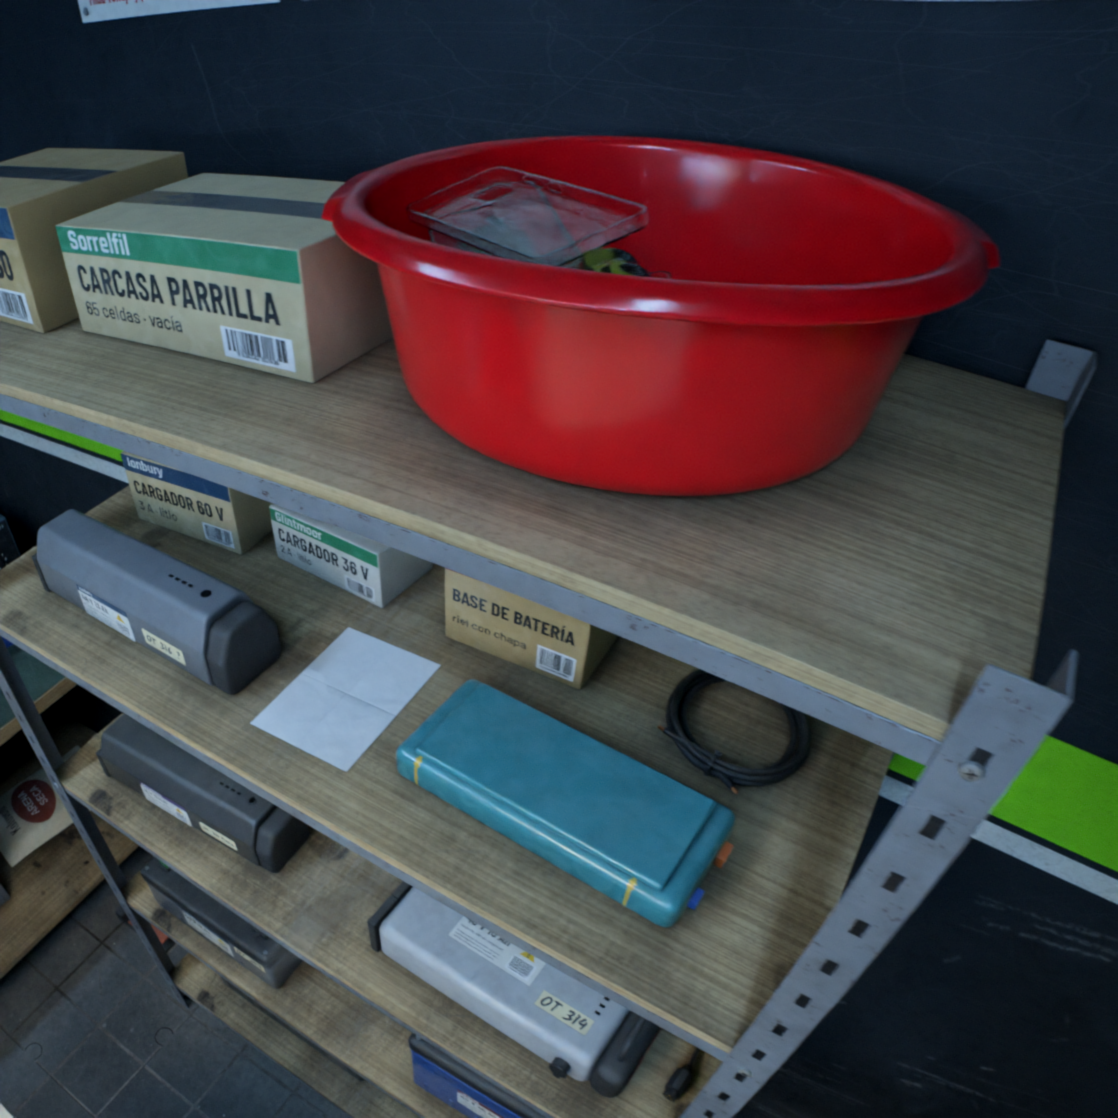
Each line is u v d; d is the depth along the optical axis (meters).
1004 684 0.306
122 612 0.948
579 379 0.402
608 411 0.411
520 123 0.693
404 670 0.925
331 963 1.099
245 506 1.060
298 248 0.521
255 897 1.175
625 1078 0.904
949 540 0.430
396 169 0.526
